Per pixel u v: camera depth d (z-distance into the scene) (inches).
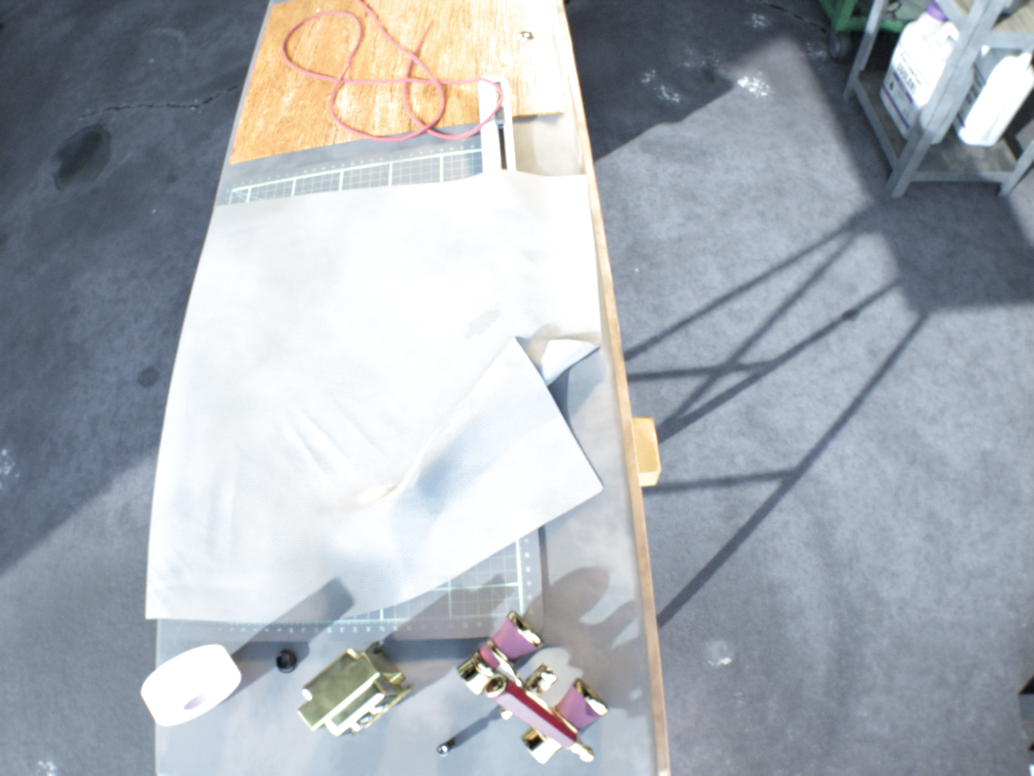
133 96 75.02
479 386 19.68
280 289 22.58
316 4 29.72
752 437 48.86
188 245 62.67
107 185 68.48
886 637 41.76
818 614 43.15
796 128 60.49
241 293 22.73
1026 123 58.80
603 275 22.96
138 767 43.09
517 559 18.14
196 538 19.27
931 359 49.56
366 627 17.79
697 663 42.94
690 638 43.68
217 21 79.31
